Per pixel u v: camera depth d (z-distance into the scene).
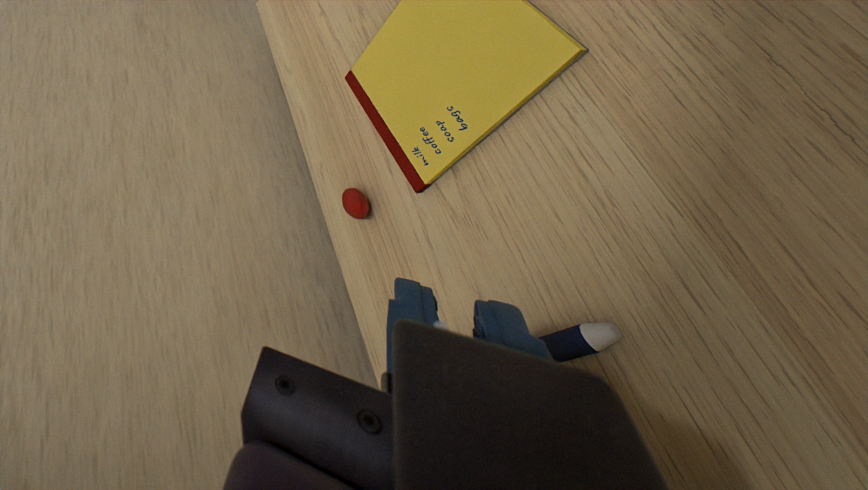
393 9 0.341
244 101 0.519
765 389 0.159
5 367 0.311
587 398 0.058
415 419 0.058
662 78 0.191
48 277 0.352
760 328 0.161
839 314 0.145
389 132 0.331
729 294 0.169
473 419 0.057
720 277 0.171
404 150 0.317
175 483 0.302
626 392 0.197
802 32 0.155
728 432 0.167
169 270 0.383
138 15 0.549
